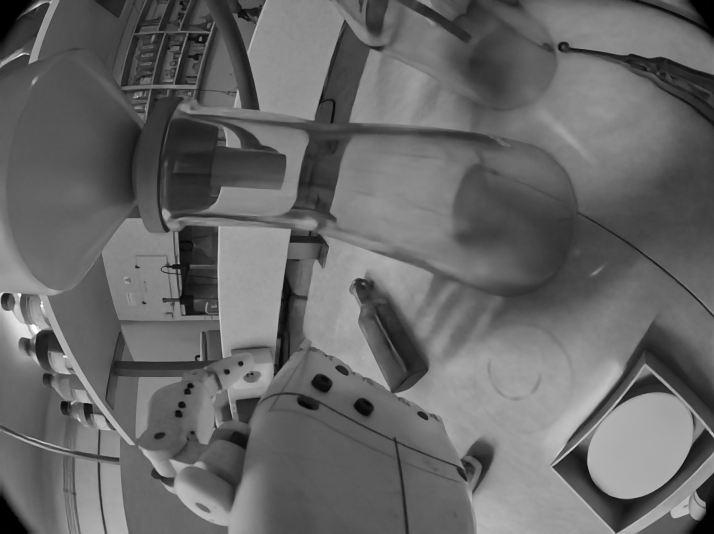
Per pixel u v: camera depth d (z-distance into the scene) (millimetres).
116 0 109
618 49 62
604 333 101
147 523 234
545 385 130
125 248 1855
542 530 94
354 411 72
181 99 59
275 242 393
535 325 142
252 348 482
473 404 179
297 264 573
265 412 59
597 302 107
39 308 177
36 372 847
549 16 95
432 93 215
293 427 53
